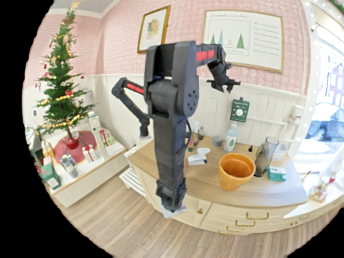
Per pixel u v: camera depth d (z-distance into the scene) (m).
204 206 0.335
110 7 0.954
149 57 0.151
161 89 0.152
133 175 0.829
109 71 1.133
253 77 0.600
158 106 0.160
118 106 1.164
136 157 0.444
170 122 0.150
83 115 0.821
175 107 0.145
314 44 0.364
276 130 0.601
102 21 1.124
